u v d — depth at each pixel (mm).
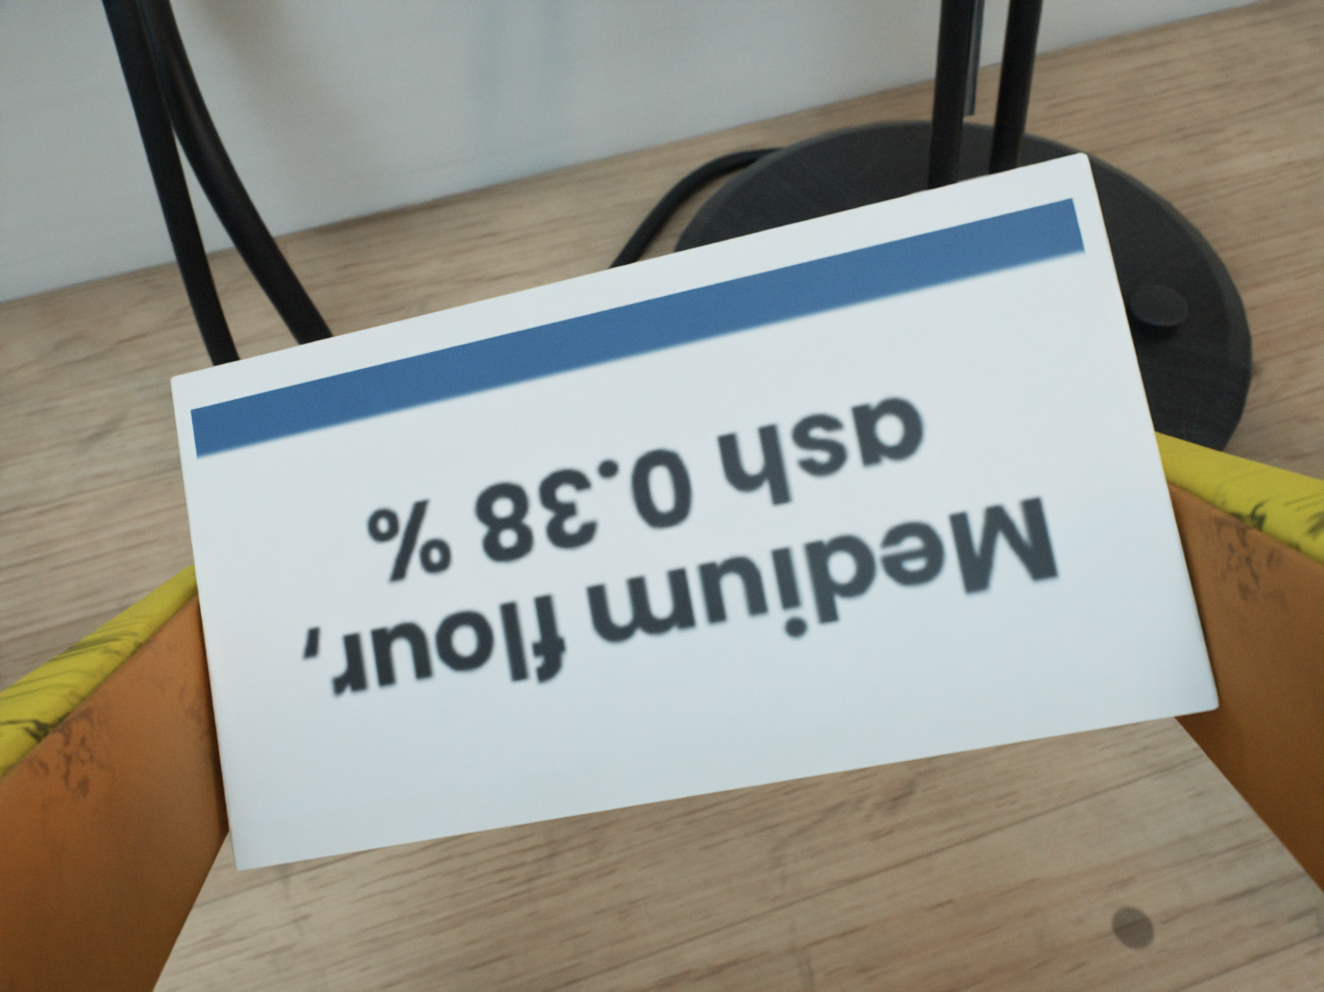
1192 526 80
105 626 89
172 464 309
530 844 245
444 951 233
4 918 64
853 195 335
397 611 91
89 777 74
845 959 229
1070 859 240
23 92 307
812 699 84
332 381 93
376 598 91
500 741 88
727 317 88
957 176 278
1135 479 81
